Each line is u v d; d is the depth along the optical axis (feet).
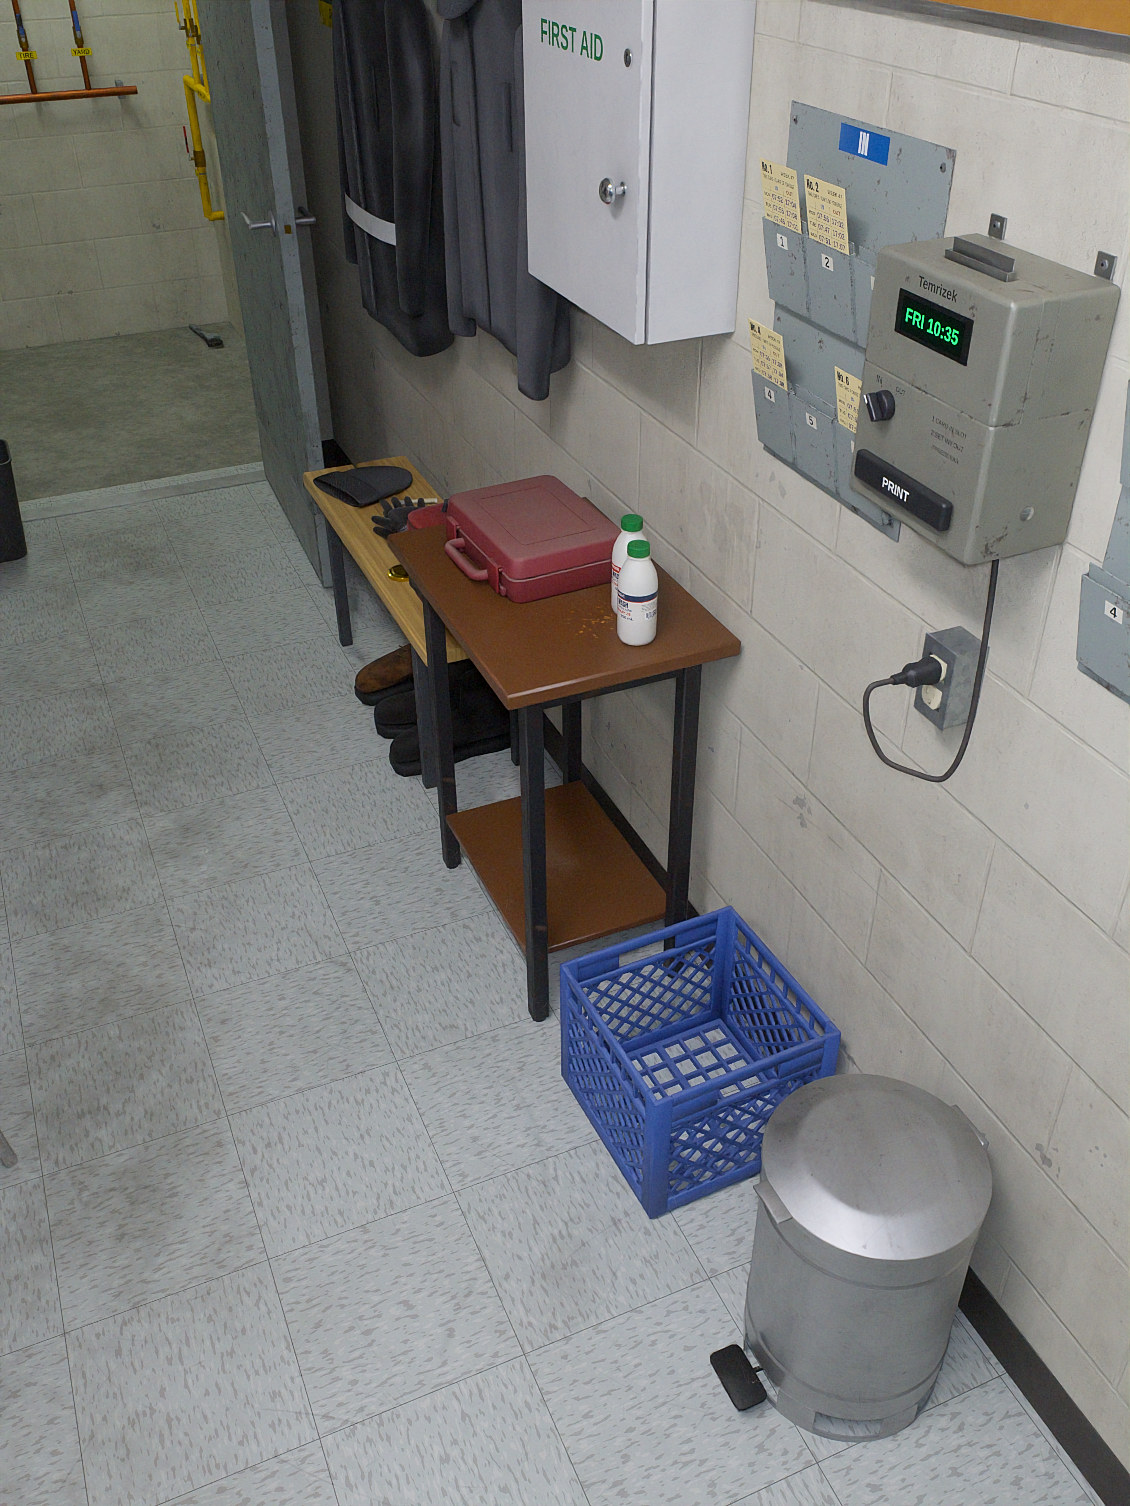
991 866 5.487
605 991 7.522
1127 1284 5.312
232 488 14.601
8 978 8.493
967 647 5.155
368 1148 7.393
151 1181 7.226
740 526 6.762
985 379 4.188
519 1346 6.435
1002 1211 6.026
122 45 17.051
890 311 4.545
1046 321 4.078
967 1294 6.472
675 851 7.830
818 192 5.199
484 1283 6.711
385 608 12.383
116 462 15.209
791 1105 5.831
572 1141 7.421
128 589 12.725
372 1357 6.395
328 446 14.895
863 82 5.059
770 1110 6.972
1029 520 4.499
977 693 4.971
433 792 10.062
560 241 6.677
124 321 18.813
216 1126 7.525
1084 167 4.176
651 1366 6.347
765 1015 7.870
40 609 12.419
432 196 9.284
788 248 5.569
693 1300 6.626
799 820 6.925
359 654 11.713
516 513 7.590
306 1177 7.239
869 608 5.863
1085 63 4.076
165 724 10.840
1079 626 4.541
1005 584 4.990
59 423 16.192
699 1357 6.382
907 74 4.823
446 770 8.837
